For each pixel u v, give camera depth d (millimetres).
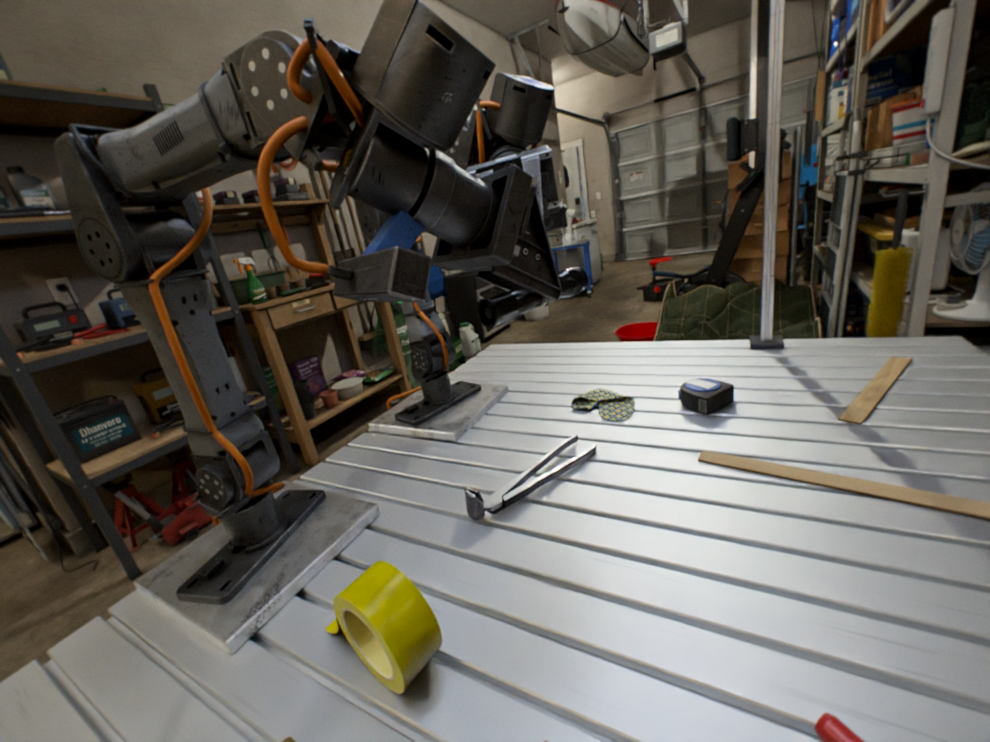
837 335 2108
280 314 2066
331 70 247
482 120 510
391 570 352
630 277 5882
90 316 1867
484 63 250
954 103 1093
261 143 298
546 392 875
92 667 424
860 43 2001
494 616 407
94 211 363
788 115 5754
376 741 315
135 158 346
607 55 4794
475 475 628
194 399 419
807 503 459
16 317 1680
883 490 452
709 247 6815
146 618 474
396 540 523
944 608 331
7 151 1651
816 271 3505
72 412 1680
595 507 514
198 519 1858
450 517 546
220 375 458
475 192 317
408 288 258
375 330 3214
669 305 2759
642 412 718
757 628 343
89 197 359
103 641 454
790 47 5519
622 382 850
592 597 397
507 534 497
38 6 1715
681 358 914
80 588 1644
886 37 1610
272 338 2042
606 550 452
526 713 314
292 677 375
